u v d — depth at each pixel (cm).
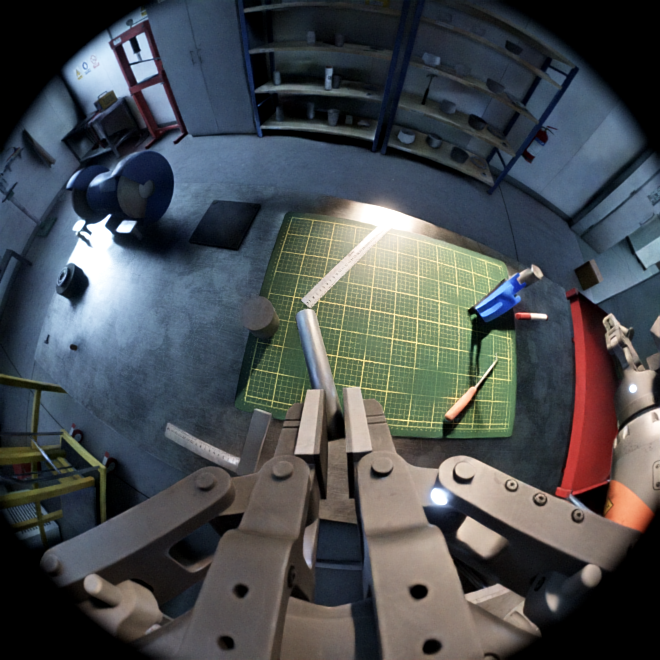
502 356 43.8
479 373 42.5
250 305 37.7
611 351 13.8
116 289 43.9
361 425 6.5
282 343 42.4
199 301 44.1
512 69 70.2
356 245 48.8
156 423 36.8
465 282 48.1
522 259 154.6
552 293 50.4
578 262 166.4
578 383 47.8
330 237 49.1
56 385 91.0
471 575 62.2
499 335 45.1
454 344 43.9
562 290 51.3
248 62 98.5
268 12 66.5
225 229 47.7
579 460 40.0
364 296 45.6
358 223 50.6
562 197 160.4
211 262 46.6
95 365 38.5
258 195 52.4
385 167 170.9
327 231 49.5
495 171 183.0
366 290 46.0
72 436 87.1
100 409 35.9
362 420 6.7
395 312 45.1
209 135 183.1
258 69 121.2
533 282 46.3
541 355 44.7
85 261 46.0
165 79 106.7
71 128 117.5
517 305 48.0
